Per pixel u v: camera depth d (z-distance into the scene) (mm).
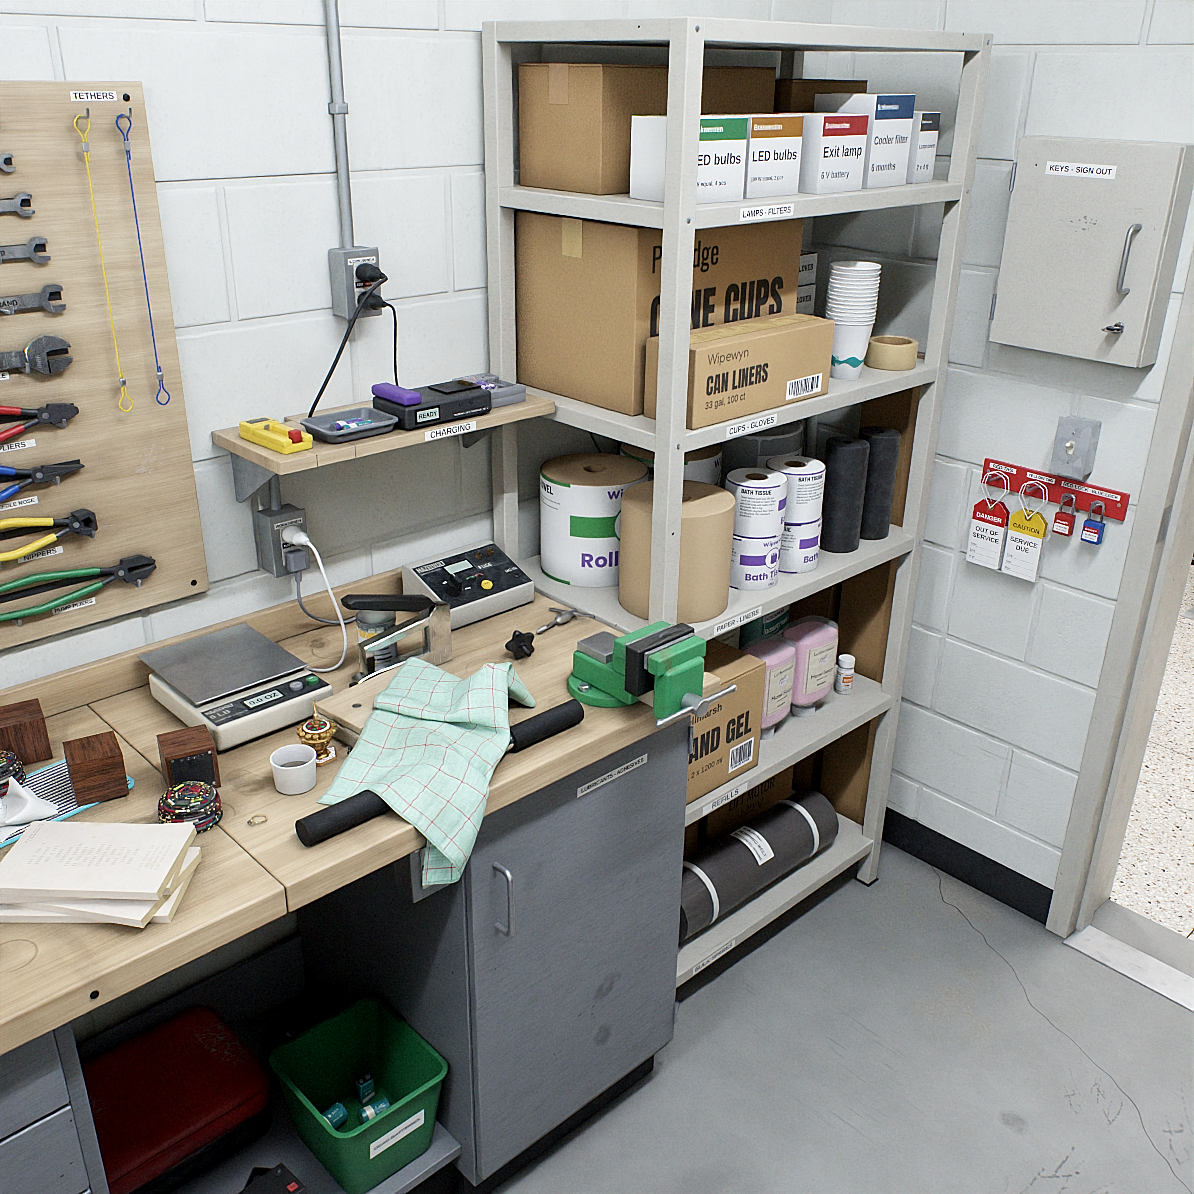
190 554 1826
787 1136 2164
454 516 2198
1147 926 2712
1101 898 2762
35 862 1350
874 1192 2058
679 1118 2197
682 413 1829
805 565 2270
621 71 1815
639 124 1778
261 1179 1759
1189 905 2783
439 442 2113
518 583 2097
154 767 1624
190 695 1681
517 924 1771
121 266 1619
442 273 2006
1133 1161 2125
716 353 1855
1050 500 2402
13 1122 1274
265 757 1645
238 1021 2158
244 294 1772
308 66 1729
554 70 1861
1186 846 2996
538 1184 2063
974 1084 2281
